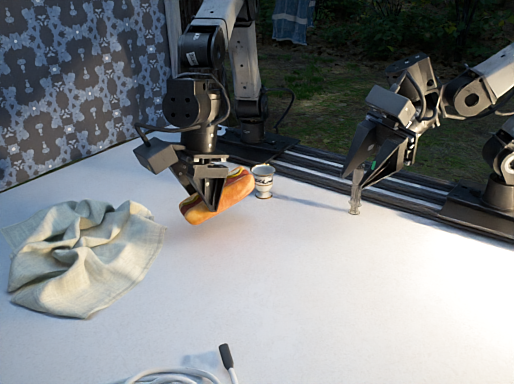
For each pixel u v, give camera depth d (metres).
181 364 0.582
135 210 0.900
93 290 0.707
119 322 0.648
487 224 0.828
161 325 0.642
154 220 0.894
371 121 0.749
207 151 0.742
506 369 0.573
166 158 0.699
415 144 0.724
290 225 0.875
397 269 0.753
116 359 0.589
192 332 0.630
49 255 0.767
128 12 1.156
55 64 1.039
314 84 4.939
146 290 0.709
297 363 0.582
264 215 0.909
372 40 6.167
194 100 0.640
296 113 4.179
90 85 1.125
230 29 0.762
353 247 0.810
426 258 0.780
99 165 1.125
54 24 1.007
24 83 0.988
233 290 0.708
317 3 9.375
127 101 1.233
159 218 0.900
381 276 0.737
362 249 0.804
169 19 1.250
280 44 7.129
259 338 0.620
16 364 0.583
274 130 3.785
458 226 0.862
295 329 0.635
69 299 0.686
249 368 0.576
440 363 0.582
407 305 0.677
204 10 0.752
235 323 0.645
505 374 0.566
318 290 0.708
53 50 1.025
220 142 1.185
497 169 0.812
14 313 0.665
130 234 0.837
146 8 1.201
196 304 0.680
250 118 1.126
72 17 1.032
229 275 0.741
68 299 0.685
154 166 0.691
